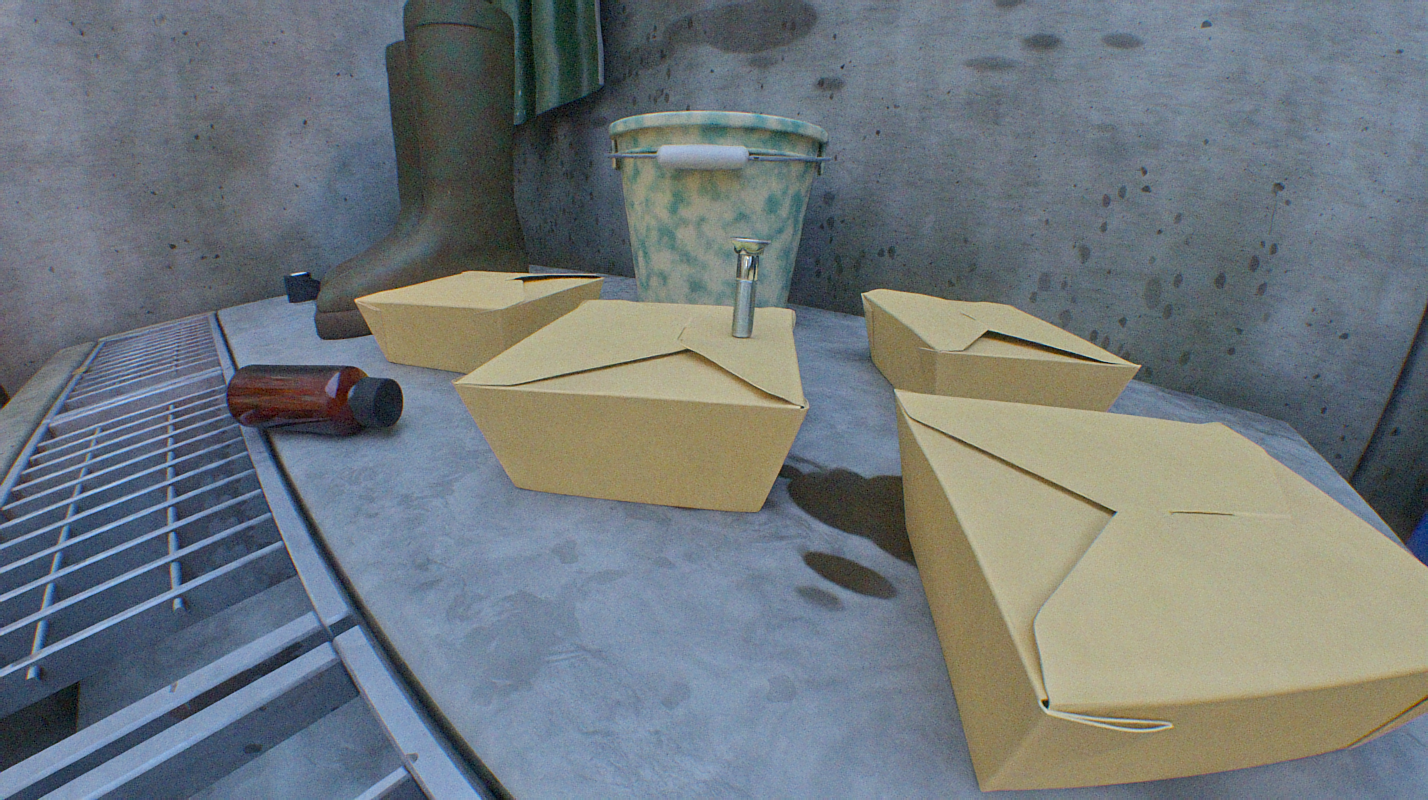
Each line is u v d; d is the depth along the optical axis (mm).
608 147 785
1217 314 373
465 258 553
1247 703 64
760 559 193
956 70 452
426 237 519
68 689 167
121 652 128
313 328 523
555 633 154
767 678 142
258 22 574
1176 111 340
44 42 341
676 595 174
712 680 141
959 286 533
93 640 119
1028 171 446
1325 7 223
